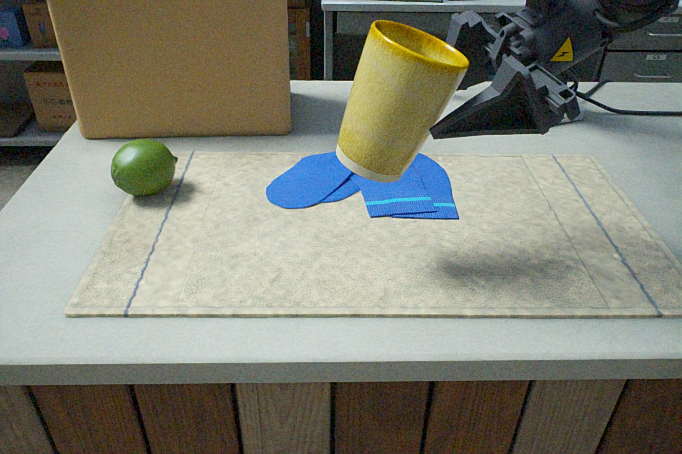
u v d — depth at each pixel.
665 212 0.645
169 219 0.611
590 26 0.439
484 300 0.513
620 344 0.478
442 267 0.551
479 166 0.717
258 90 0.753
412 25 1.977
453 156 0.738
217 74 0.736
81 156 0.732
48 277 0.536
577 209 0.639
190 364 0.460
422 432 0.574
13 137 2.396
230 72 0.736
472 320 0.498
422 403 0.523
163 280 0.529
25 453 0.548
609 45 2.035
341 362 0.463
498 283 0.533
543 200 0.653
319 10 2.494
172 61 0.723
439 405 0.523
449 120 0.447
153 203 0.636
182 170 0.697
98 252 0.562
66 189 0.665
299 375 0.470
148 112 0.758
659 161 0.745
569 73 0.802
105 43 0.704
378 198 0.646
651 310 0.506
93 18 0.687
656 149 0.774
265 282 0.528
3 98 2.678
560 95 0.414
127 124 0.764
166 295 0.512
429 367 0.469
